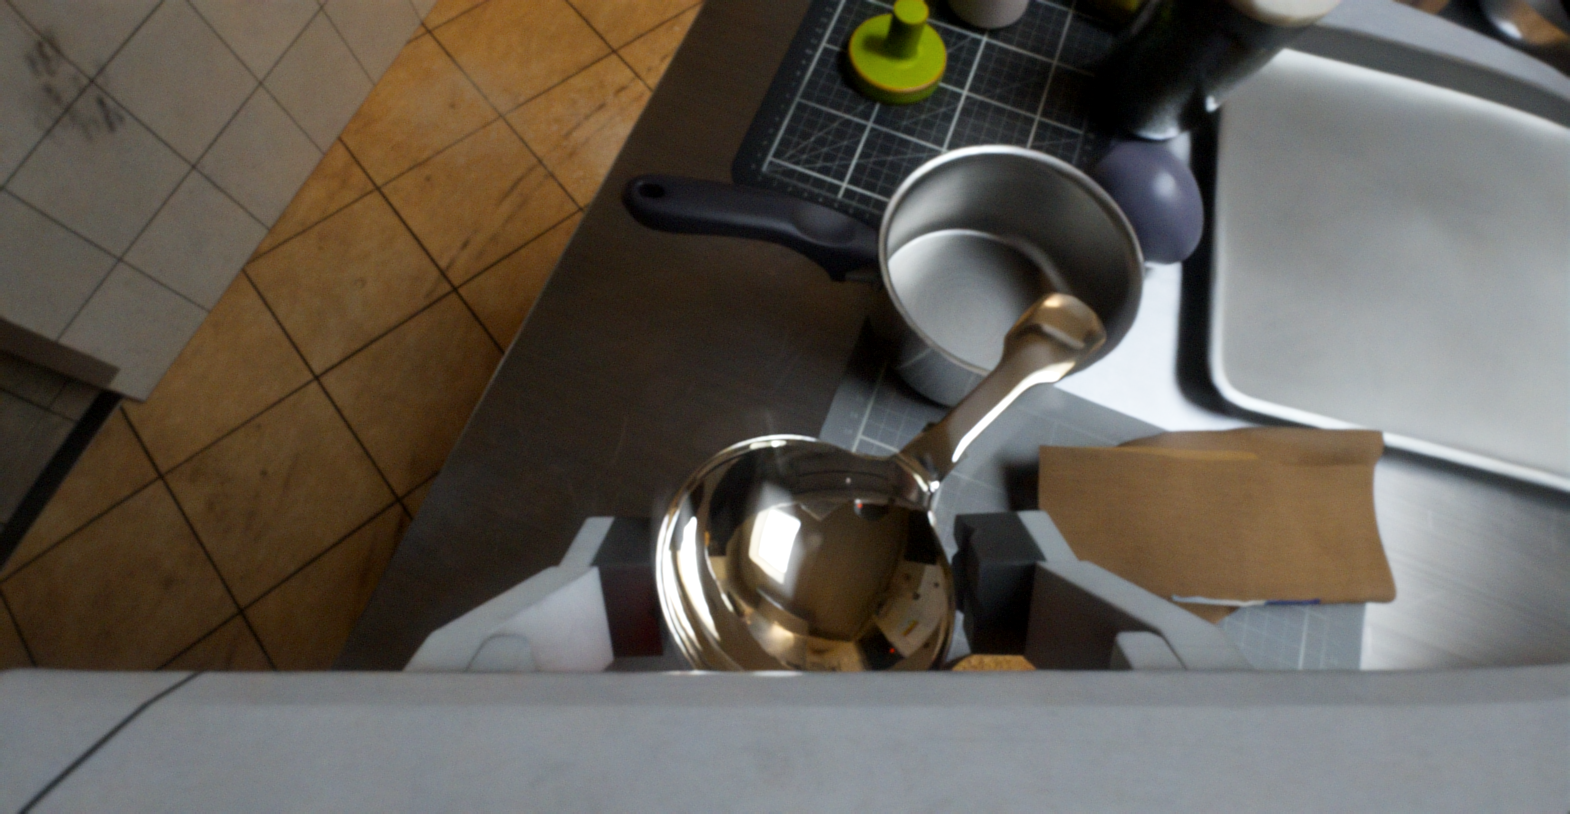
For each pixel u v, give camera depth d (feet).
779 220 0.975
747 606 0.382
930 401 1.216
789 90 1.414
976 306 1.257
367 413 4.105
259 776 0.190
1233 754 0.184
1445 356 1.300
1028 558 0.324
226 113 3.889
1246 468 1.062
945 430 0.401
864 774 0.183
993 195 1.212
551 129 4.799
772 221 0.972
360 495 3.954
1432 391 1.275
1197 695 0.204
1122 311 1.049
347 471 3.992
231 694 0.221
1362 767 0.179
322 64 4.367
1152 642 0.260
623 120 4.852
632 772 0.187
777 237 0.981
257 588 3.769
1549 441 1.256
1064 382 1.250
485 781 0.186
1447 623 1.149
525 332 1.228
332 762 0.194
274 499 3.922
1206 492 1.058
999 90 1.442
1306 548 1.060
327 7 4.252
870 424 1.197
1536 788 0.168
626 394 1.201
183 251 3.946
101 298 3.610
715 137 1.378
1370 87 1.499
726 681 0.220
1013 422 1.212
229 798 0.184
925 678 0.218
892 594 0.393
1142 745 0.188
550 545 1.115
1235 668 0.247
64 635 3.646
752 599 0.387
